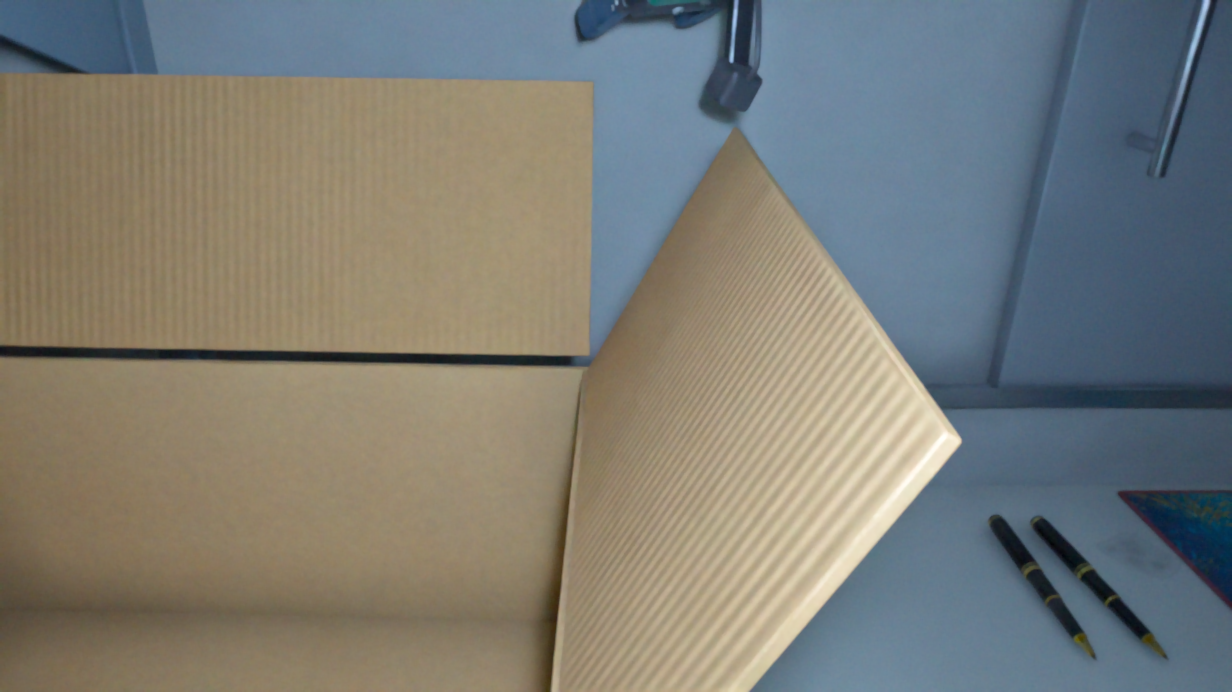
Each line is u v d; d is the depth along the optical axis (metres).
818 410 0.156
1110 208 0.656
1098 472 0.798
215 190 0.391
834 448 0.144
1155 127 0.629
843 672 0.530
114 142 0.390
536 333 0.394
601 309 0.712
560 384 0.397
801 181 0.670
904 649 0.548
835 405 0.151
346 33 0.613
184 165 0.391
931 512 0.688
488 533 0.435
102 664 0.425
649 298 0.339
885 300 0.716
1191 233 0.666
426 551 0.440
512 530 0.434
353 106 0.389
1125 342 0.707
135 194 0.392
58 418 0.408
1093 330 0.701
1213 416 0.774
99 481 0.423
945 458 0.119
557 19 0.613
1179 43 0.604
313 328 0.395
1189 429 0.780
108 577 0.450
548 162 0.390
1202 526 0.673
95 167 0.391
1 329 0.395
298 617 0.458
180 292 0.394
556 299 0.394
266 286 0.394
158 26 0.608
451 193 0.391
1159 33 0.600
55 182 0.391
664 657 0.168
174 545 0.440
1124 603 0.575
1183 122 0.628
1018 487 0.724
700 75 0.633
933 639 0.557
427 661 0.431
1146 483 0.805
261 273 0.393
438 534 0.435
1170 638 0.561
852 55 0.629
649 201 0.673
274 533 0.436
